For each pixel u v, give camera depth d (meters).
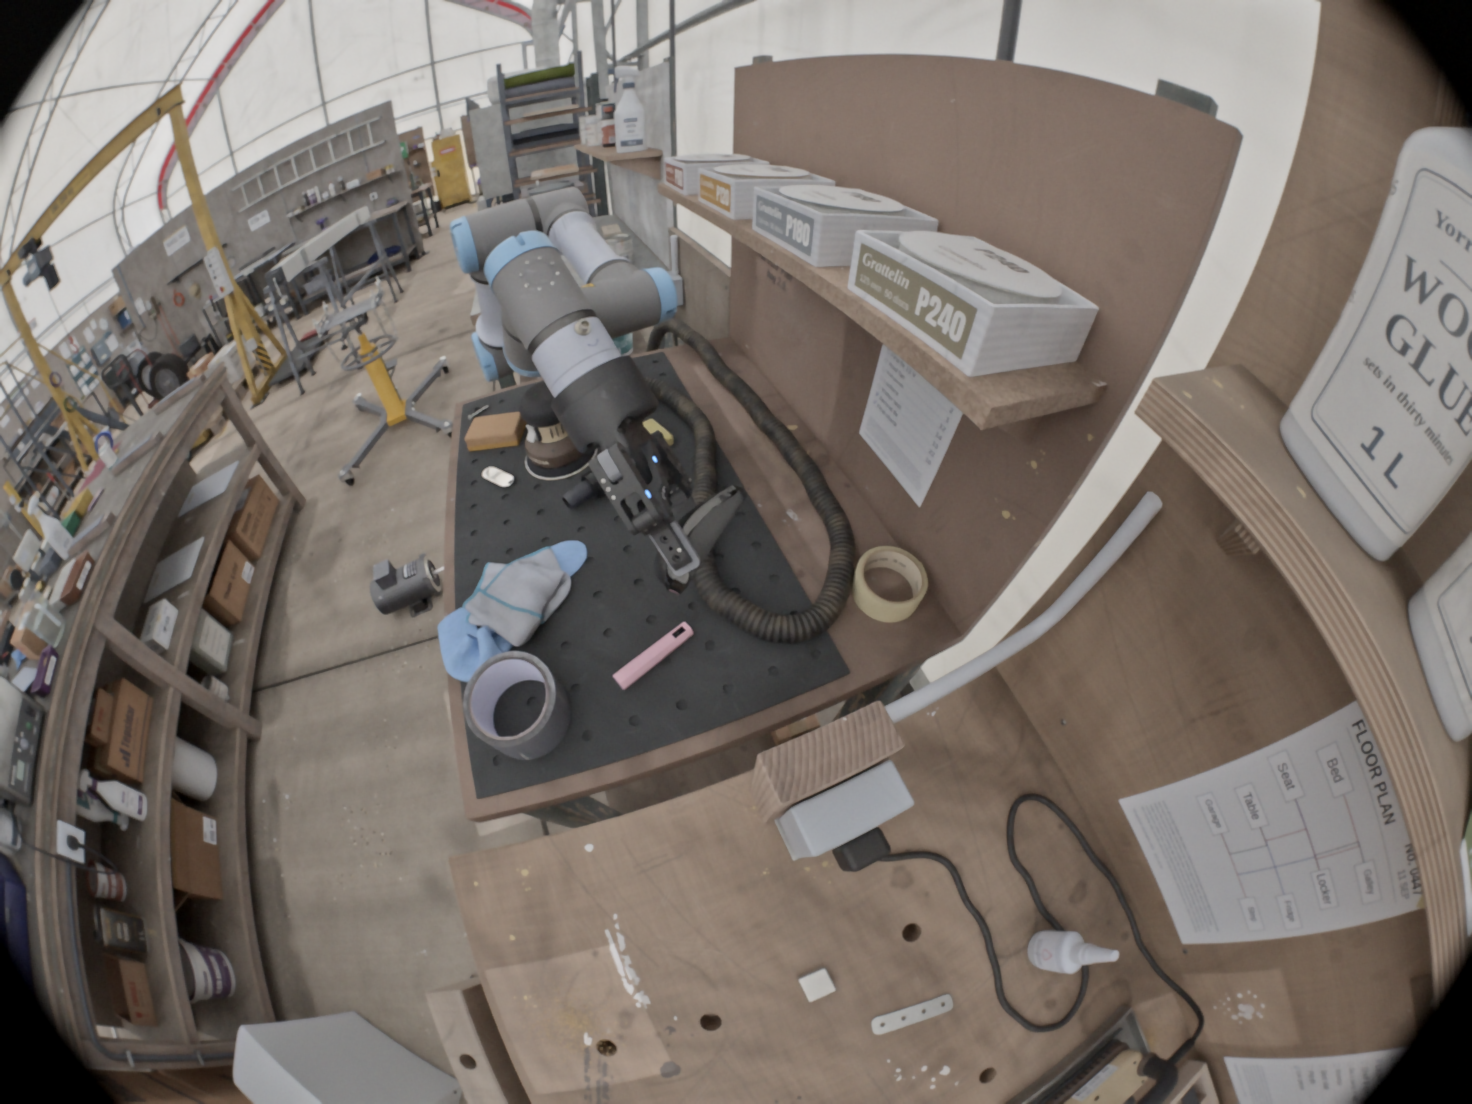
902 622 0.559
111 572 0.531
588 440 0.330
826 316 0.625
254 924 0.599
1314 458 0.090
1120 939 0.267
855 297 0.326
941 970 0.287
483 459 0.731
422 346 2.869
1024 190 0.272
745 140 0.632
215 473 1.320
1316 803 0.120
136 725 0.541
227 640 1.140
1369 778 0.080
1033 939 0.285
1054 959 0.242
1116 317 0.249
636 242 1.514
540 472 0.697
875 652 0.533
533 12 1.990
